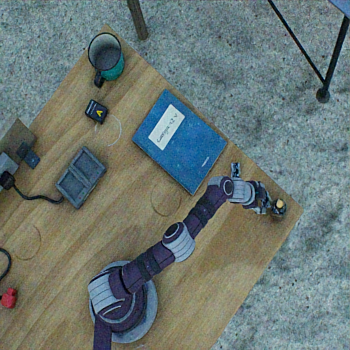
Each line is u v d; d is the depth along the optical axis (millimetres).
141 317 1620
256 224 1728
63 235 1776
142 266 1428
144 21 2562
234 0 2647
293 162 2499
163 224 1753
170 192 1768
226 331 2408
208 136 1774
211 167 1765
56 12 2718
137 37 2656
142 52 2646
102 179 1794
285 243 2446
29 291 1757
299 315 2392
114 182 1789
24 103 2658
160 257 1423
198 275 1719
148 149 1785
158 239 1747
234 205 1743
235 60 2599
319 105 2527
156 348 1695
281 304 2406
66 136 1828
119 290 1436
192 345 1687
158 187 1774
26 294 1756
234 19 2632
